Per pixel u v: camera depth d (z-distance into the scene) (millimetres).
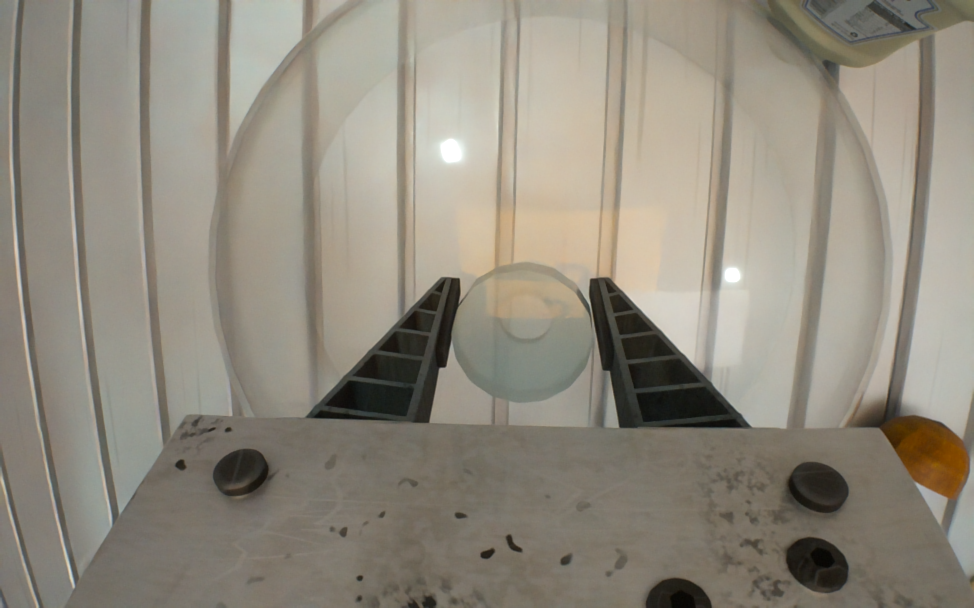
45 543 396
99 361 358
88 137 332
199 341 344
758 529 51
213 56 312
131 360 354
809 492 52
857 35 212
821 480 53
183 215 331
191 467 60
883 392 295
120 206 336
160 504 56
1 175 345
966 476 248
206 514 55
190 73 316
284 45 306
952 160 269
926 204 276
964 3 149
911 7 174
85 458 374
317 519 54
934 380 290
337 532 53
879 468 56
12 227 351
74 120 336
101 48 321
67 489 382
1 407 379
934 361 288
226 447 63
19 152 349
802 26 231
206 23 310
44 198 343
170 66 317
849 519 51
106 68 322
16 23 328
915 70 265
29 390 371
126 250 341
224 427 66
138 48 318
